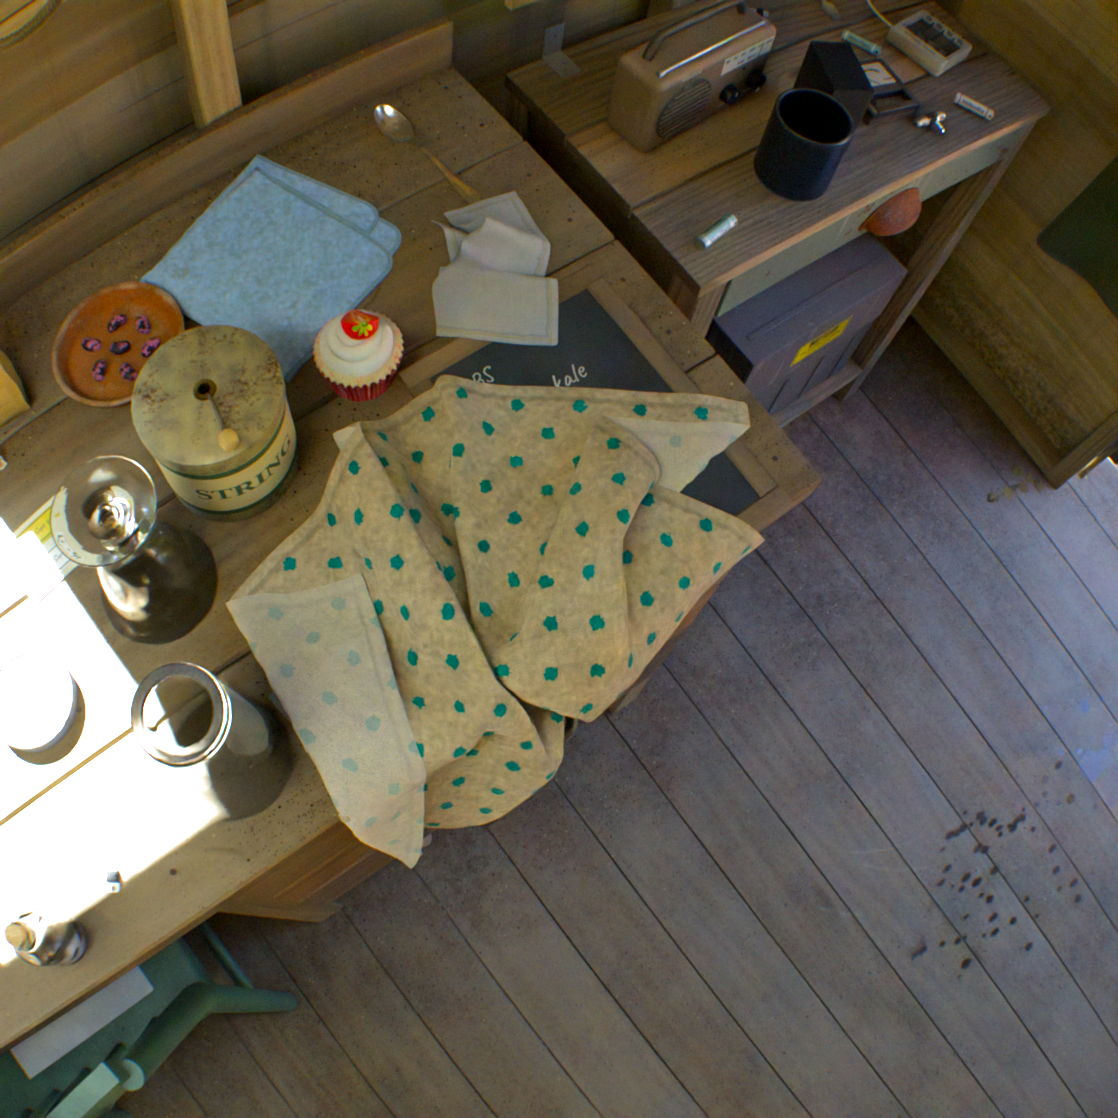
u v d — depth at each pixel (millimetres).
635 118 936
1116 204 1225
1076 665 1726
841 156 922
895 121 1044
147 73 739
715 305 1009
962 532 1781
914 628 1711
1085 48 1218
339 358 750
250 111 807
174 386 662
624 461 766
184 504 745
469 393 779
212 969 1416
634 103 921
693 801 1579
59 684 687
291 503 761
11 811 663
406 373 793
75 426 762
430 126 891
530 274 844
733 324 1374
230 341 678
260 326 797
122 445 761
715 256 948
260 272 813
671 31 870
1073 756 1671
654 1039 1457
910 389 1864
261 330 796
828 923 1539
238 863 675
